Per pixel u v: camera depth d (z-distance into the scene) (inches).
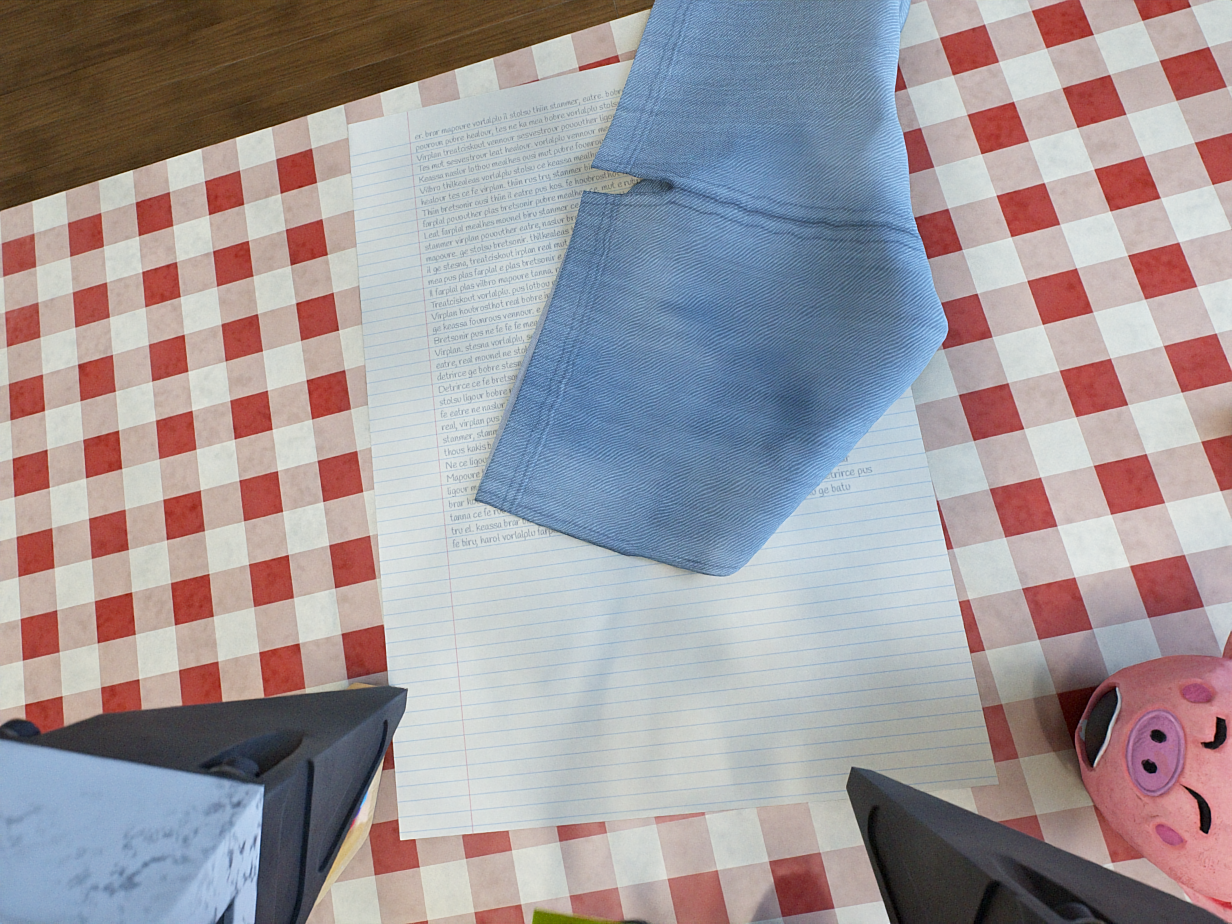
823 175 14.34
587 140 16.44
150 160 55.24
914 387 14.41
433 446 15.76
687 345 14.92
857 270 13.74
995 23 15.43
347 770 4.36
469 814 14.33
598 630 14.55
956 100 15.28
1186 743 10.22
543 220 16.27
